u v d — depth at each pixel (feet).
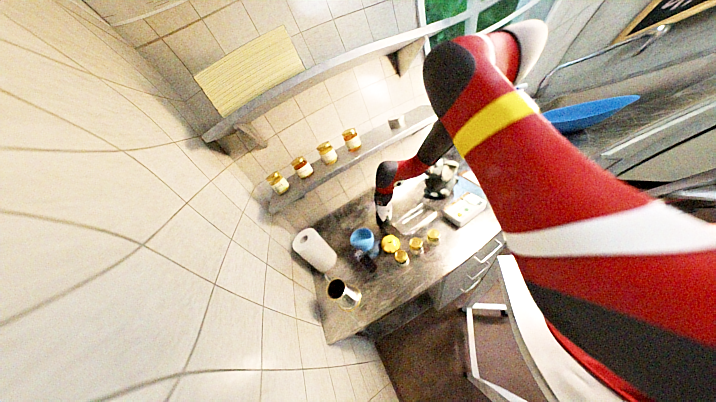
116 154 0.676
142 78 1.062
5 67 0.606
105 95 0.783
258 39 1.034
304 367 1.124
